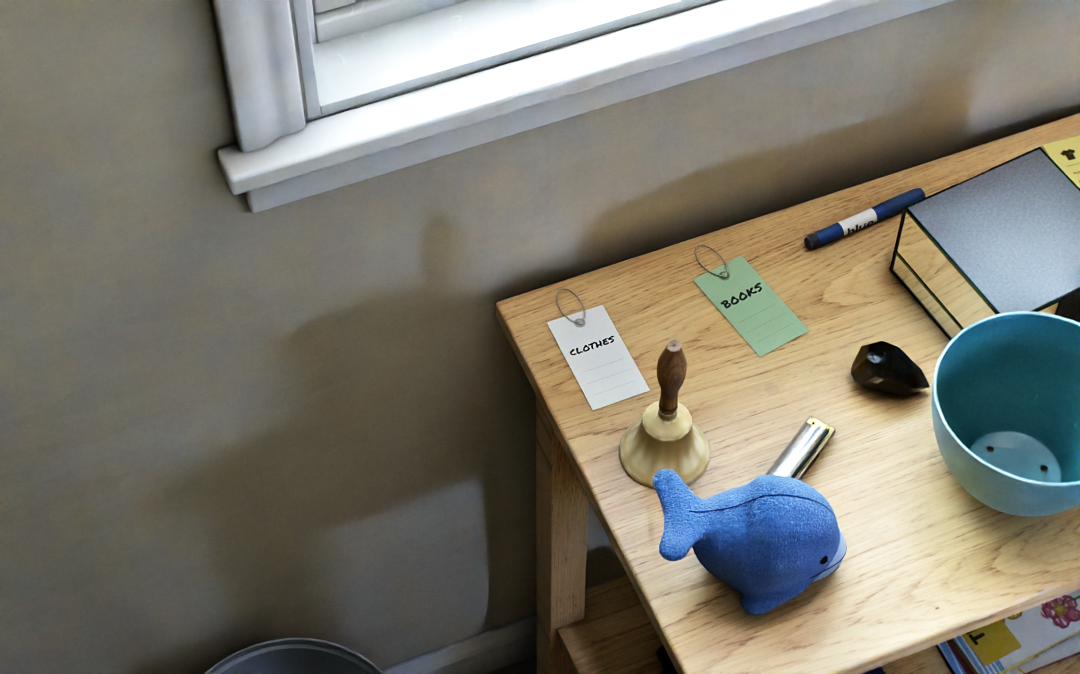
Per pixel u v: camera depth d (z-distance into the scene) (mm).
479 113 1661
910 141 2009
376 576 2242
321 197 1724
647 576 1726
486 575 2339
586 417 1829
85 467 1881
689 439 1766
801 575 1665
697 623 1698
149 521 1989
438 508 2185
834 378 1855
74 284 1685
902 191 1996
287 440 1977
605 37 1703
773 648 1683
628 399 1841
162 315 1759
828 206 1984
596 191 1869
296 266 1781
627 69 1693
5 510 1883
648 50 1693
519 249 1890
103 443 1864
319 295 1824
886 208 1963
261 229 1725
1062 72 2023
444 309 1915
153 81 1546
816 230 1965
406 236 1809
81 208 1620
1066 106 2072
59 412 1805
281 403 1926
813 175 1988
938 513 1765
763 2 1729
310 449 2004
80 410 1814
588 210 1886
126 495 1940
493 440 2124
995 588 1718
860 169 2012
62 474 1875
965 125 2026
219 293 1767
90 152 1577
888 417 1828
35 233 1621
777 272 1933
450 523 2218
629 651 2297
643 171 1874
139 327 1759
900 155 2021
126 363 1790
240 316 1803
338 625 2292
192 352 1815
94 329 1738
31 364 1740
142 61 1526
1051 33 1964
